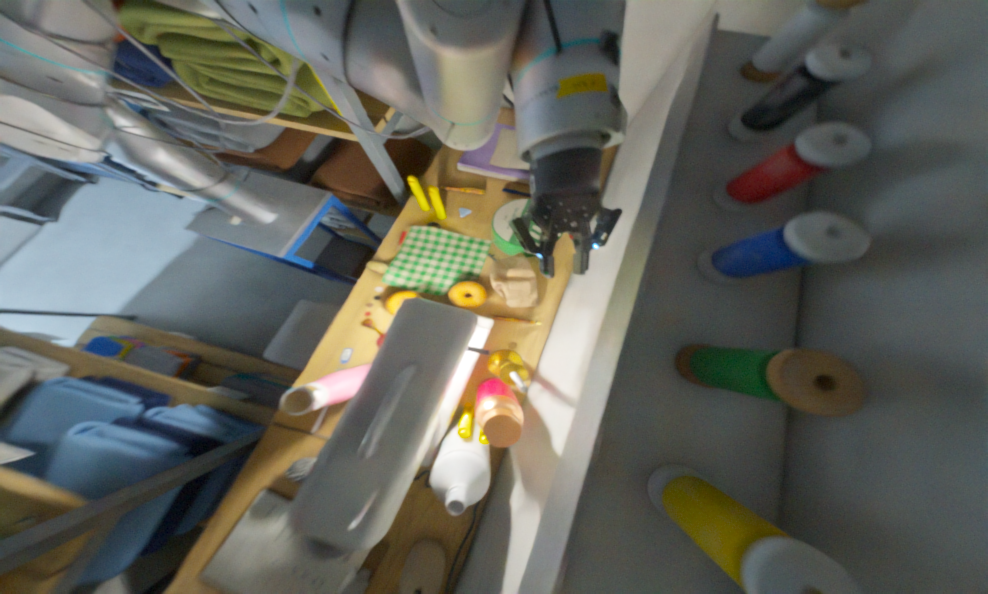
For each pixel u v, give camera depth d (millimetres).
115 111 399
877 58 141
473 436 422
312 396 334
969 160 94
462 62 190
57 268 1441
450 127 297
